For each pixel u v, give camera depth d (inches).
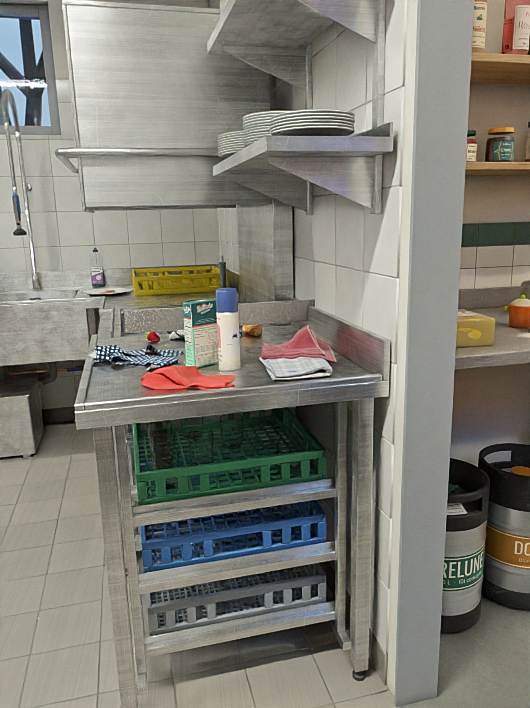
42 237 132.65
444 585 66.52
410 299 48.35
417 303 48.59
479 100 73.44
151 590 56.45
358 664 60.79
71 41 67.16
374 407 57.65
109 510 50.00
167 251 140.44
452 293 49.22
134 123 70.82
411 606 55.72
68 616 72.69
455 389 82.24
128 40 68.63
